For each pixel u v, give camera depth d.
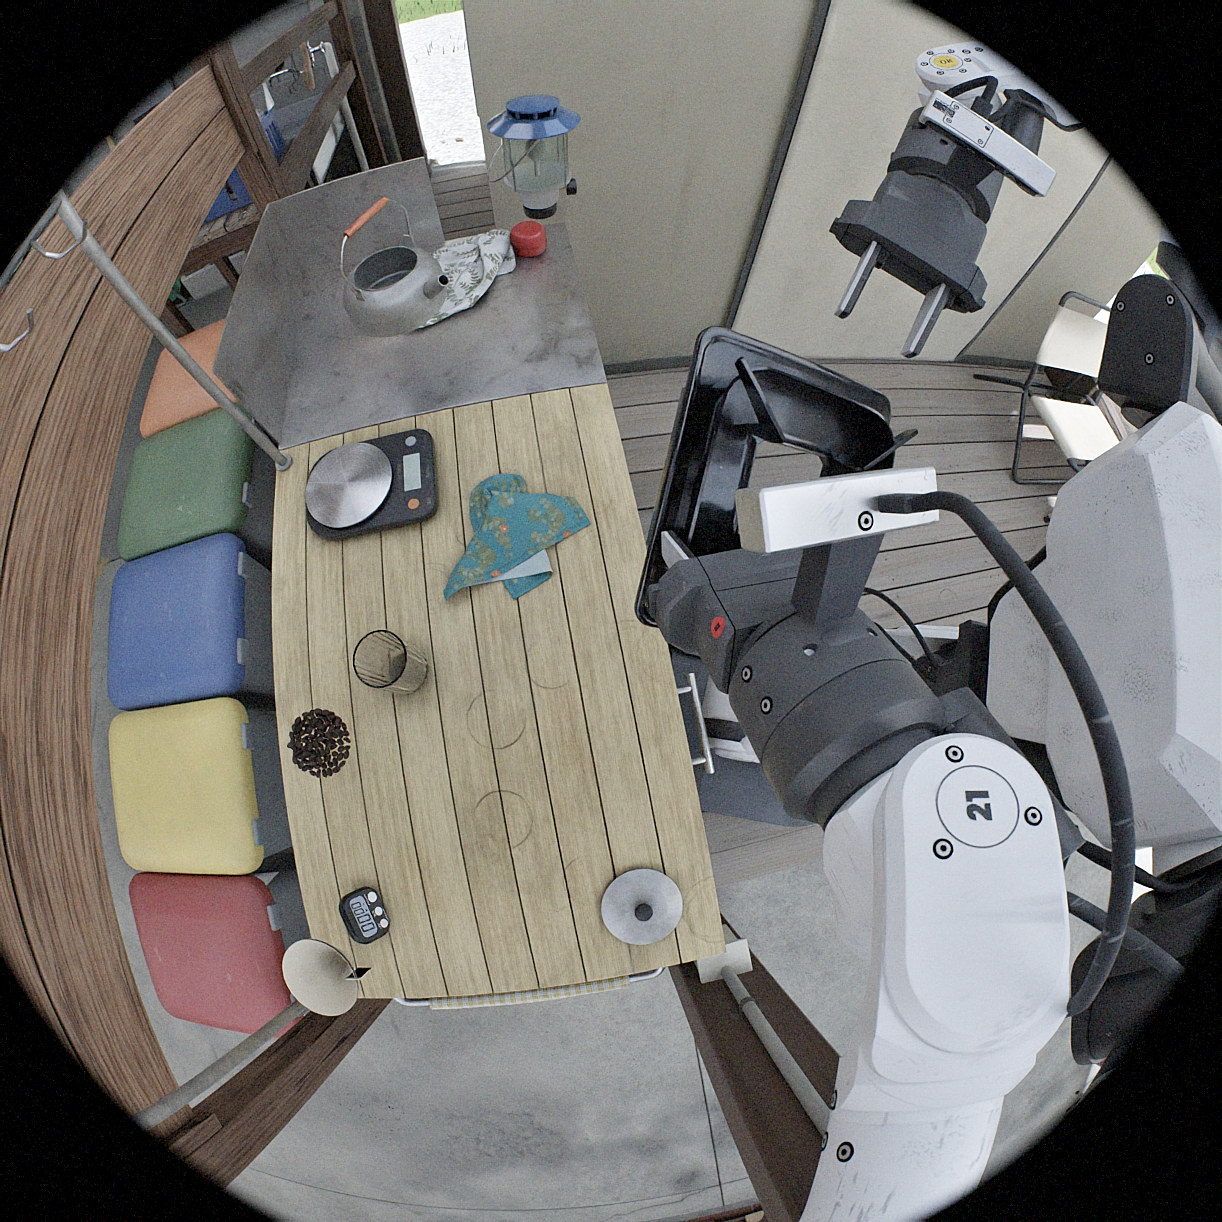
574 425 0.732
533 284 0.806
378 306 0.577
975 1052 0.085
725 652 0.264
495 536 0.674
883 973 0.114
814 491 0.183
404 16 3.228
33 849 0.244
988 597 1.465
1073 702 0.235
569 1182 0.995
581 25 0.536
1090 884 1.220
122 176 0.319
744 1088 0.367
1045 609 0.109
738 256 1.182
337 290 0.809
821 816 0.201
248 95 0.537
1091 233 0.895
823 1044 0.404
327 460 0.681
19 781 0.252
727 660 0.268
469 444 0.722
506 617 0.661
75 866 0.291
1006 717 0.318
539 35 0.548
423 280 0.584
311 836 0.585
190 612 0.838
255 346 0.637
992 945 0.103
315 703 0.628
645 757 0.622
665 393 1.610
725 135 0.814
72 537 0.368
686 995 0.645
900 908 0.122
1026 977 0.091
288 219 0.675
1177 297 0.152
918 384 1.670
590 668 0.647
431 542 0.684
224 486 0.908
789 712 0.212
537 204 0.586
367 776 0.607
